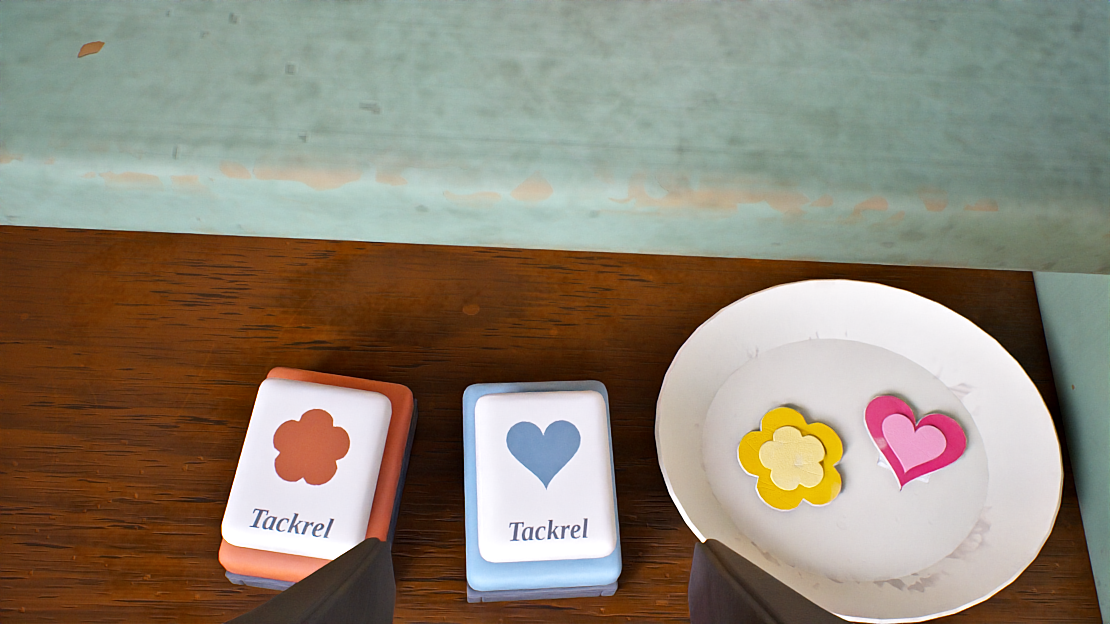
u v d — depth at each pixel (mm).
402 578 383
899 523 402
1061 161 142
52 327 412
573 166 135
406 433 380
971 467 414
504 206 136
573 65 142
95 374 405
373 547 130
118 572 375
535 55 142
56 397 400
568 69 142
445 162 134
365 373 415
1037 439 407
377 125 136
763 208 137
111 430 397
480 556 358
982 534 400
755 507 400
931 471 408
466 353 422
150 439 396
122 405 401
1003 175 141
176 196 134
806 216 138
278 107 135
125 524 383
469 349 423
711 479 403
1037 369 441
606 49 144
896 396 425
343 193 134
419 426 408
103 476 389
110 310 417
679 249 146
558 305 434
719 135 139
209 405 404
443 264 438
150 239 431
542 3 146
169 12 140
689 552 396
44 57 136
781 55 146
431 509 394
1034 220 140
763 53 146
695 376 410
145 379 406
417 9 144
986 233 142
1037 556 407
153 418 400
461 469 402
